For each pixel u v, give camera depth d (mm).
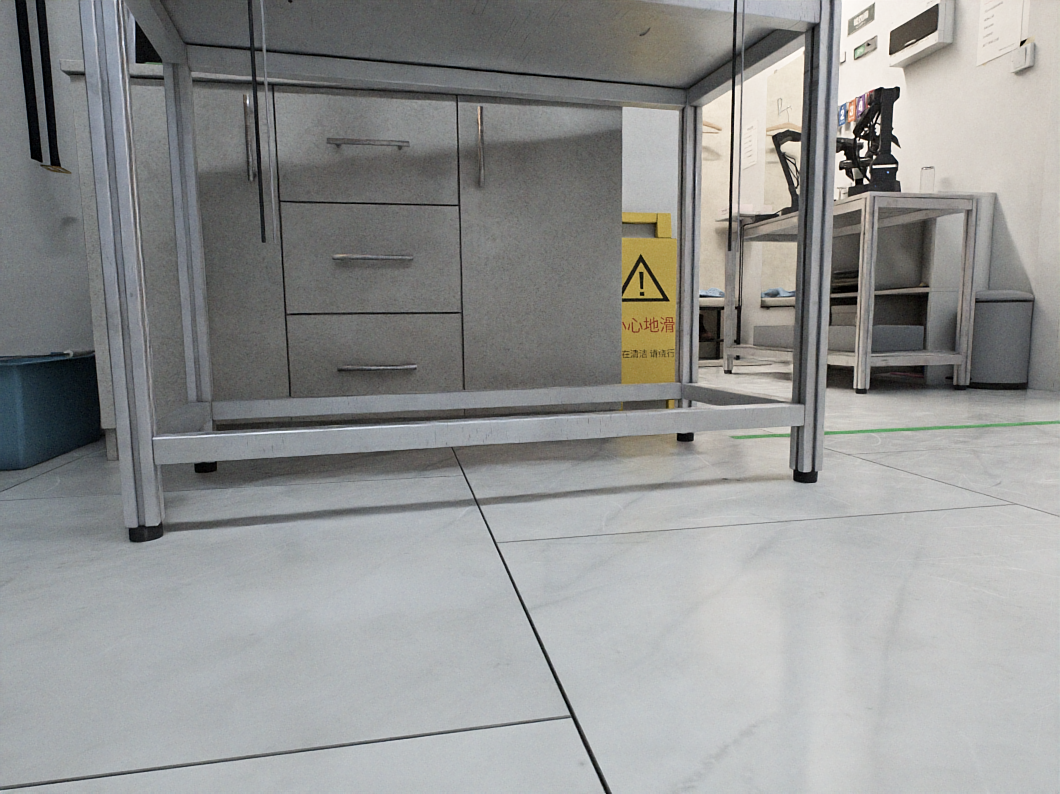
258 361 1468
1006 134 2799
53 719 497
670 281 2005
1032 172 2692
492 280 1546
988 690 522
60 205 1719
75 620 664
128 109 861
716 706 504
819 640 606
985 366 2669
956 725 478
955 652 581
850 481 1194
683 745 458
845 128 3785
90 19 819
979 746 454
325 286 1477
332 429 954
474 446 1571
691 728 477
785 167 3316
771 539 885
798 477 1190
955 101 3045
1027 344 2646
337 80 1319
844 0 3756
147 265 1404
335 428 956
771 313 4597
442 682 542
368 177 1468
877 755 446
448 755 451
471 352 1556
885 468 1294
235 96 1398
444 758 448
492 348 1564
